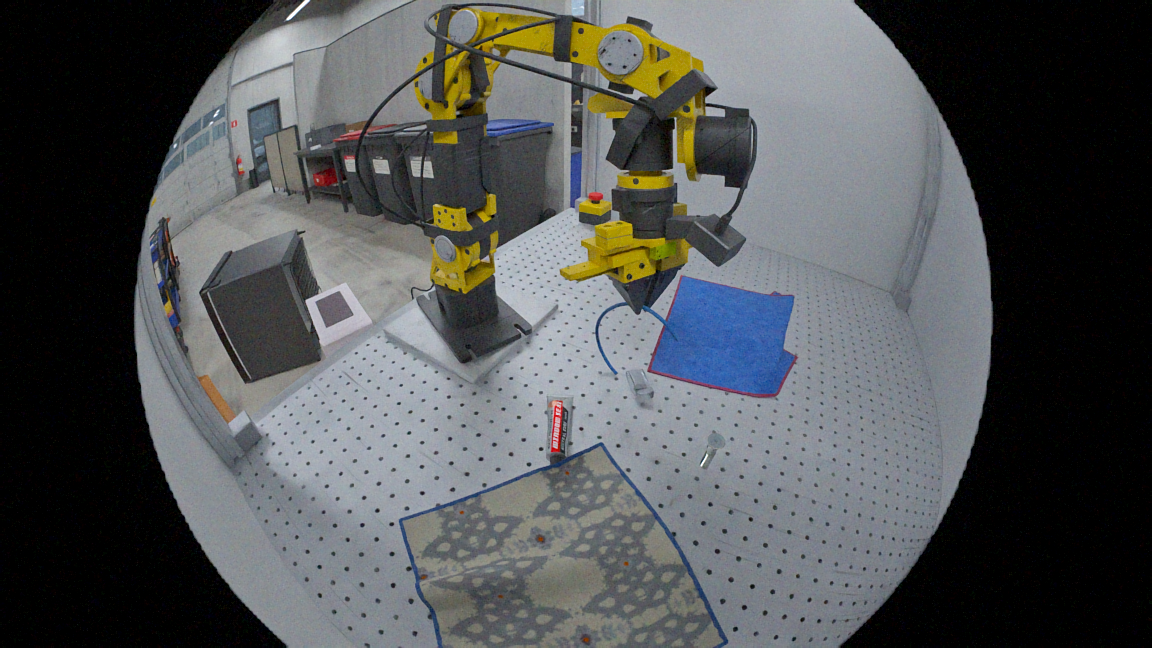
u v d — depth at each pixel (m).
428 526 0.329
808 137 0.687
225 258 1.431
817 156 0.697
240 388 1.489
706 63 0.723
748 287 0.724
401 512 0.340
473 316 0.572
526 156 2.480
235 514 0.223
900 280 0.672
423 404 0.470
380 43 3.034
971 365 0.293
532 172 2.613
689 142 0.281
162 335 0.226
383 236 3.062
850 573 0.241
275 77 5.519
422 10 2.573
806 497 0.339
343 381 0.496
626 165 0.328
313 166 4.237
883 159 0.590
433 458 0.401
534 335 0.593
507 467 0.396
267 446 0.382
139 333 0.140
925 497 0.275
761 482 0.367
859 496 0.322
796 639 0.197
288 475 0.353
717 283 0.731
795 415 0.443
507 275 0.753
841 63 0.527
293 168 4.378
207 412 0.300
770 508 0.337
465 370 0.510
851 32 0.445
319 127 4.056
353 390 0.483
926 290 0.558
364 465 0.384
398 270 2.517
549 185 2.990
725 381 0.502
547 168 2.911
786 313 0.629
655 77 0.260
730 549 0.304
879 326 0.610
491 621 0.252
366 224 3.355
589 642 0.237
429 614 0.251
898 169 0.574
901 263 0.676
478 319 0.580
